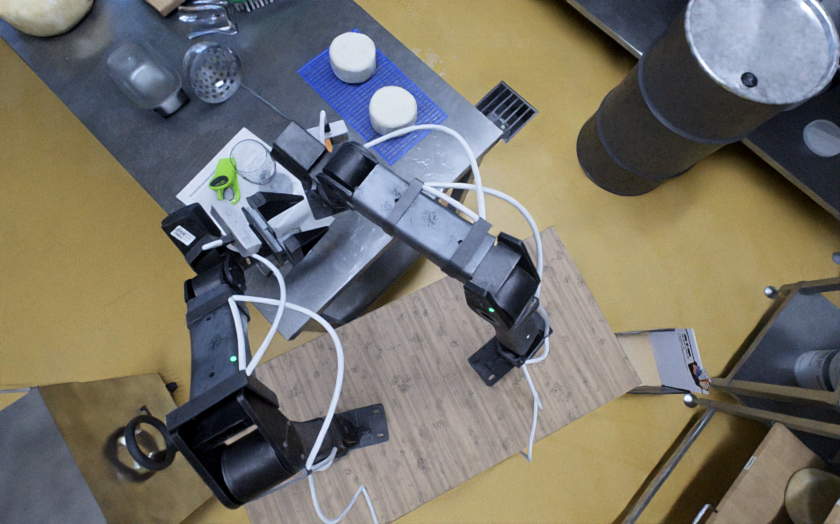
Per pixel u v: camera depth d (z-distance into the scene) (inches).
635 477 60.79
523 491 59.73
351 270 30.97
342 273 30.90
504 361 31.90
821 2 49.42
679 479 60.98
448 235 17.04
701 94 45.62
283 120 33.51
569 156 72.10
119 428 44.15
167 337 62.45
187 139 32.79
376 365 31.81
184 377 61.27
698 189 71.71
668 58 47.60
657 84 50.04
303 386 31.24
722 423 63.04
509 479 60.01
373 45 32.86
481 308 18.19
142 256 65.04
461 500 59.12
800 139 65.80
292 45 35.12
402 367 31.86
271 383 31.20
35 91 70.61
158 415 51.25
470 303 18.85
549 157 71.89
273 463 15.48
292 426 17.82
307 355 31.76
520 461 60.62
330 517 29.34
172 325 62.88
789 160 64.86
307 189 24.47
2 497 36.03
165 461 45.03
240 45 34.90
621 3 70.30
